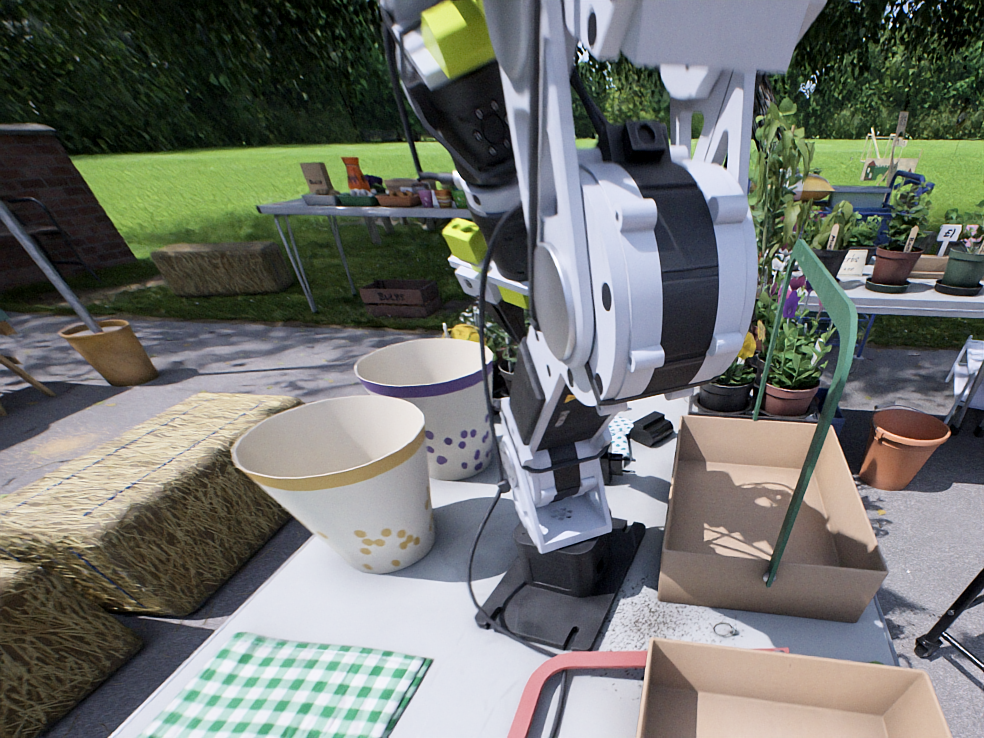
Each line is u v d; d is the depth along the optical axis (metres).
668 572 0.440
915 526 1.677
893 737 0.356
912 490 1.846
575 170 0.142
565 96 0.131
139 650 1.261
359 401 0.491
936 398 2.482
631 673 0.413
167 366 2.828
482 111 0.263
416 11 0.268
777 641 0.438
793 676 0.354
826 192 2.296
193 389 2.575
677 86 0.166
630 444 0.715
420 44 0.254
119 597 1.285
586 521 0.434
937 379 2.672
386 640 0.439
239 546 1.481
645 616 0.461
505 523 0.571
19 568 1.026
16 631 1.012
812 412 0.693
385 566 0.495
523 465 0.350
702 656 0.353
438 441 0.578
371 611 0.466
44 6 5.248
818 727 0.370
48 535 1.126
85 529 1.128
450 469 0.622
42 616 1.049
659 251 0.151
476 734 0.371
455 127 0.271
